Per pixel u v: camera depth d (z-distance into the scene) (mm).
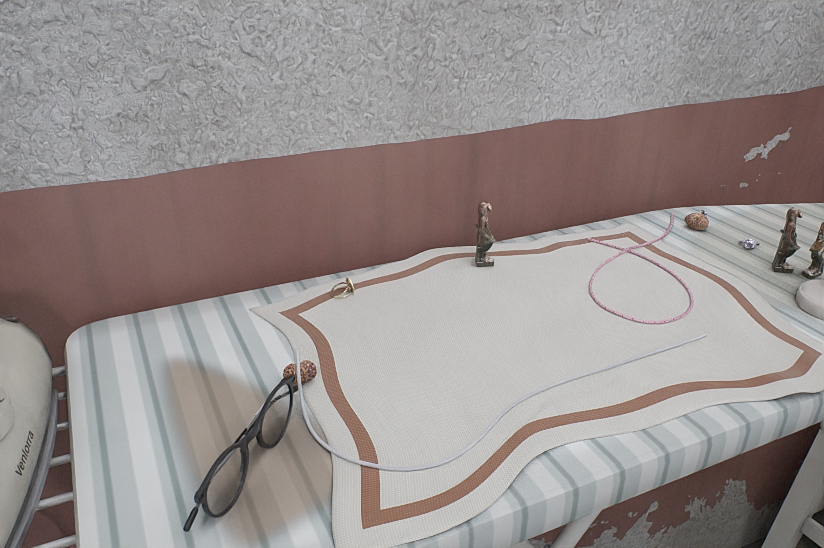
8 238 604
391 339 613
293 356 589
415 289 694
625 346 607
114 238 642
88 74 577
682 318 648
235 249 698
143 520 430
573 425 512
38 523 735
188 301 701
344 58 664
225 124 642
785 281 717
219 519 432
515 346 605
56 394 561
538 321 642
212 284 704
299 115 668
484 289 695
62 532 752
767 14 870
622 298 681
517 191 820
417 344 606
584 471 472
